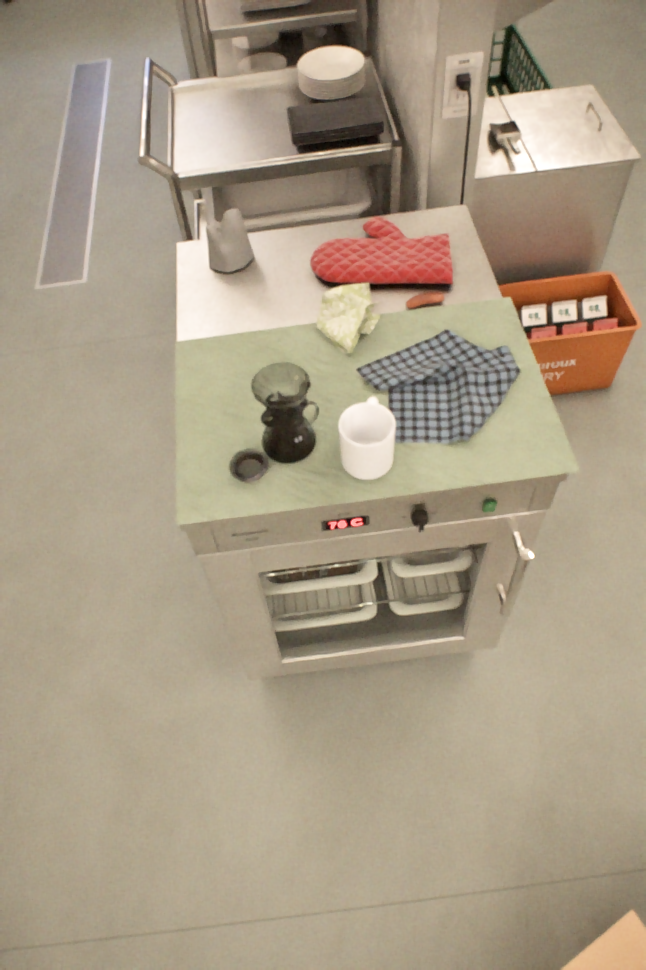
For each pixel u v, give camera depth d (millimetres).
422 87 1495
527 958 1461
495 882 1543
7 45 3996
